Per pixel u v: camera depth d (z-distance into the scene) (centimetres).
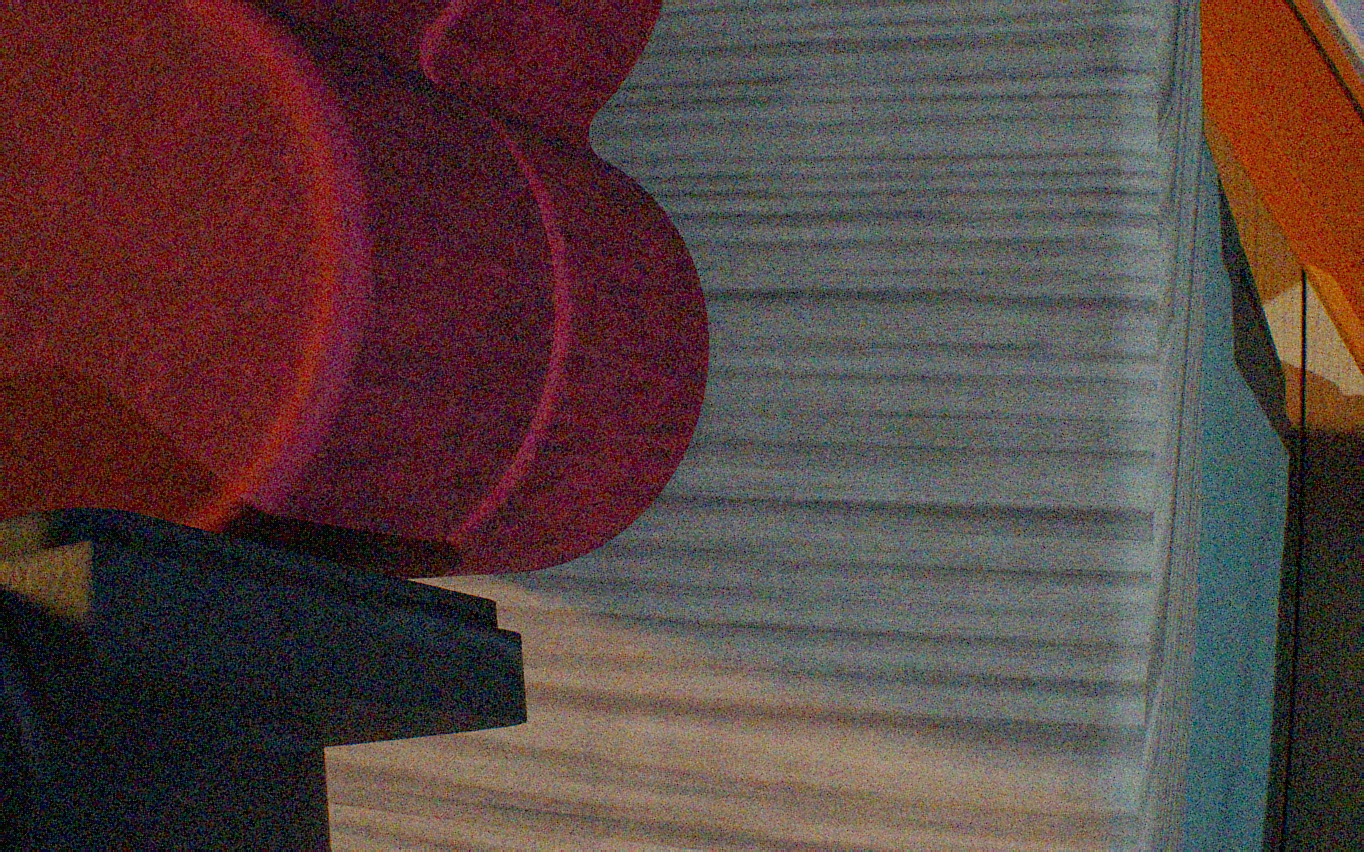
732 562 12.8
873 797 12.3
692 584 12.9
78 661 6.5
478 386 9.6
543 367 10.3
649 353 11.8
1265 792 74.0
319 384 8.3
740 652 12.8
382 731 9.9
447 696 9.0
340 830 14.0
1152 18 11.9
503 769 13.4
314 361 8.3
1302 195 76.5
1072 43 12.0
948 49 12.3
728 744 12.8
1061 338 12.0
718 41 13.0
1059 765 11.8
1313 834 94.2
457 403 9.5
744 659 12.7
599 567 13.2
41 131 9.1
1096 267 11.9
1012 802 12.0
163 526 7.2
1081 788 11.8
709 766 12.8
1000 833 12.0
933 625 12.2
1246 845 55.9
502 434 10.1
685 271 12.6
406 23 10.6
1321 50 73.3
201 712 8.3
